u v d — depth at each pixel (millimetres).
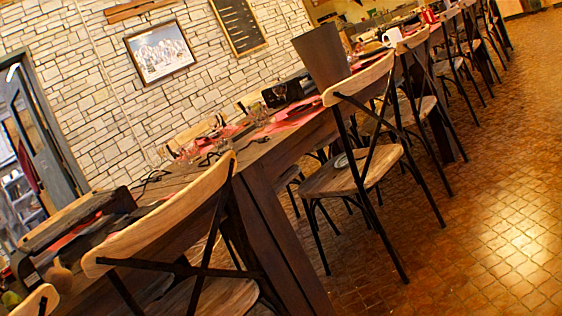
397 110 1743
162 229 877
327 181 1790
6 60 2559
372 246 2043
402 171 2686
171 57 3694
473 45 3218
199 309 1214
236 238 1275
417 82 2385
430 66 2251
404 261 1792
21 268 979
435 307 1412
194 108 3833
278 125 1696
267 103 2218
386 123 1630
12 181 6319
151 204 1271
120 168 3248
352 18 9060
